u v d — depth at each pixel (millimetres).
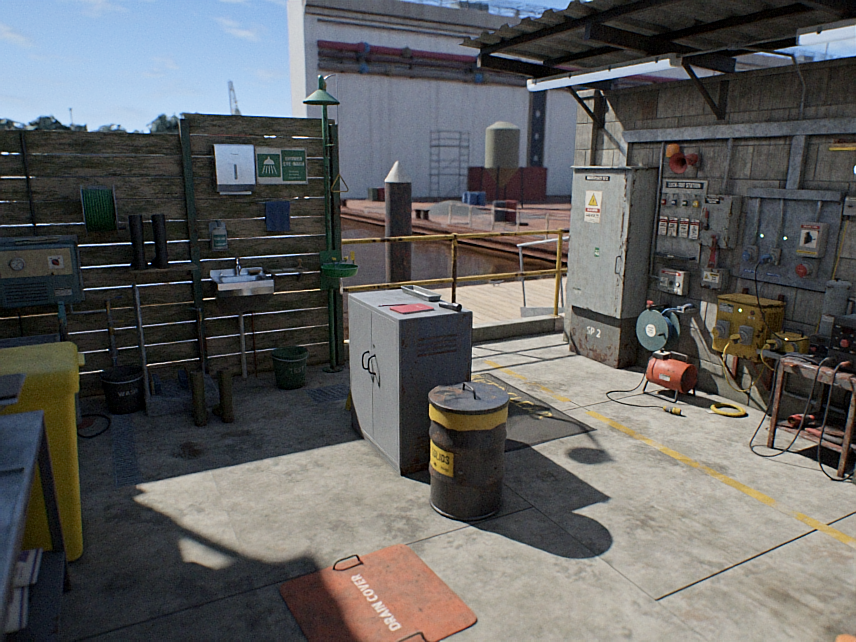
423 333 3311
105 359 4512
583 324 5639
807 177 3944
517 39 4409
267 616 2352
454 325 3392
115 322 4488
